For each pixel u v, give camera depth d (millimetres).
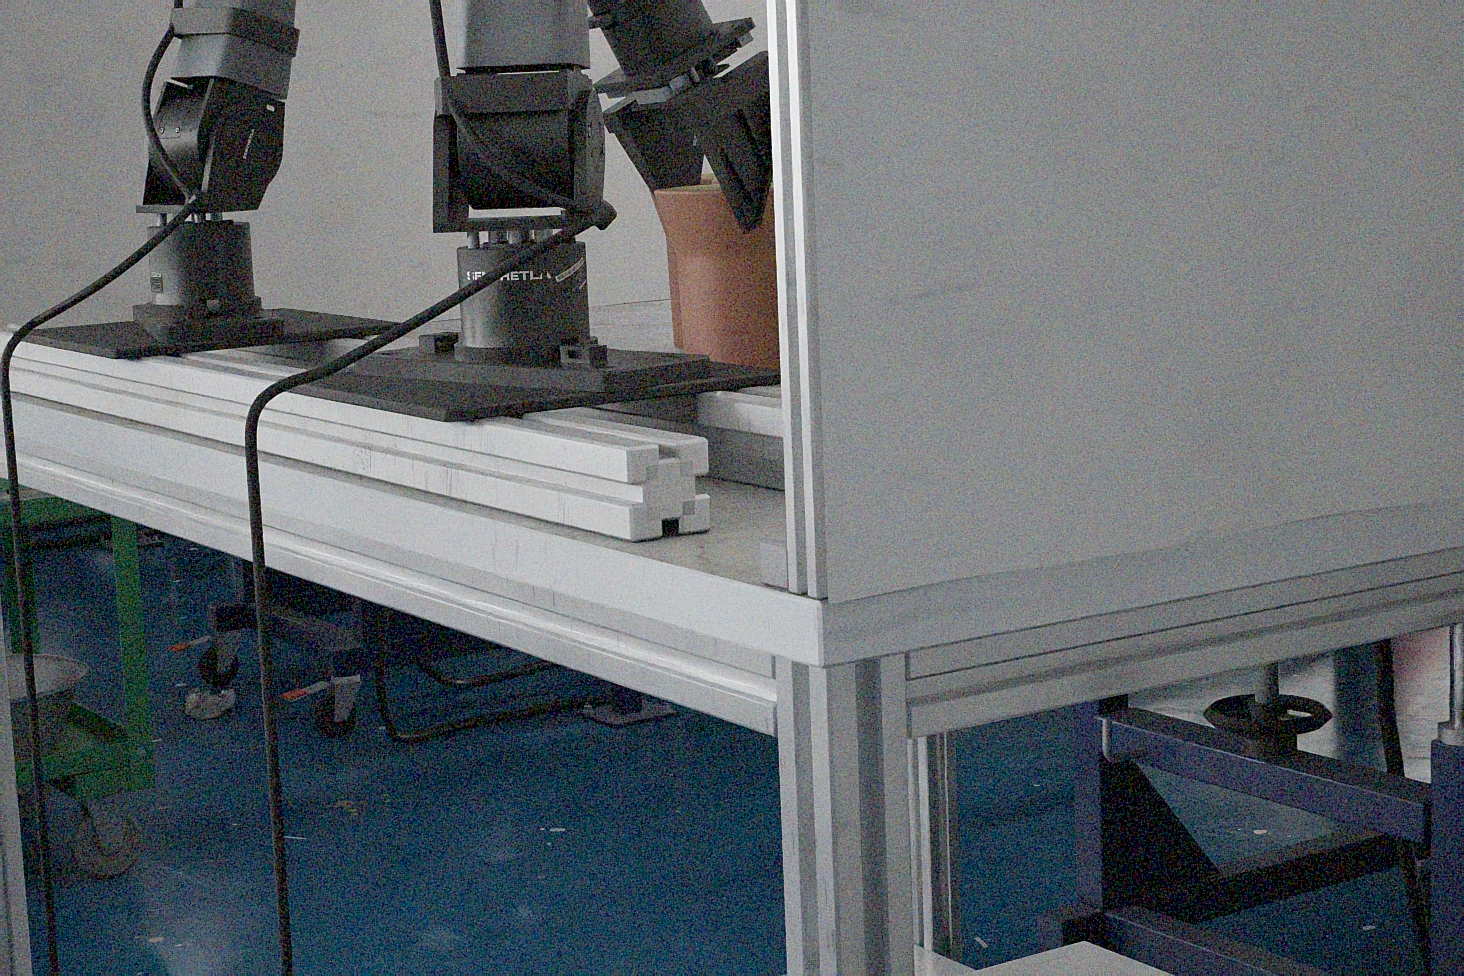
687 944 3225
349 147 2114
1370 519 1092
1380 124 1063
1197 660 1060
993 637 1000
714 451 1236
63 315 2002
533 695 4586
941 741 2460
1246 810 3705
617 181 2257
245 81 1625
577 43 1279
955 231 953
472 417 1179
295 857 3666
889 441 944
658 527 1079
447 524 1189
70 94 1985
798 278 926
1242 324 1029
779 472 1191
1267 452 1048
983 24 949
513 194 1281
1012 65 957
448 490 1211
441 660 4901
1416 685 4398
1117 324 994
